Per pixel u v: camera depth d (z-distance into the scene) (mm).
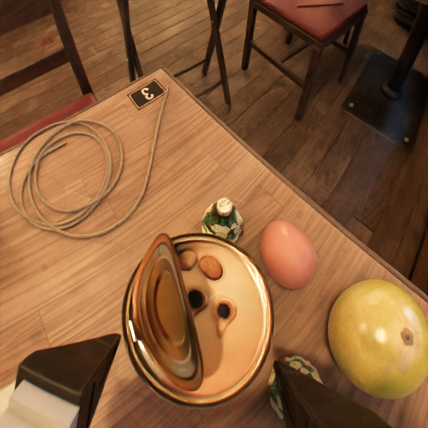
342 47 1114
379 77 1129
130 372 105
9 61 1560
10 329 120
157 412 85
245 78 1293
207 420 80
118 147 279
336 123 979
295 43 1477
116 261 175
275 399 79
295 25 920
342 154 854
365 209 657
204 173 245
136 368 73
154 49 1568
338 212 677
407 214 594
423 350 63
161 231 198
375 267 138
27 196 224
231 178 236
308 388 52
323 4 965
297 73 1271
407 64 916
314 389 51
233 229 168
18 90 1326
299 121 1027
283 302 136
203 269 121
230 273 118
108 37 1716
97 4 2138
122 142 284
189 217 207
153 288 100
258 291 107
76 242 188
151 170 252
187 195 226
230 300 105
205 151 267
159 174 248
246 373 73
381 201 661
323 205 716
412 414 59
